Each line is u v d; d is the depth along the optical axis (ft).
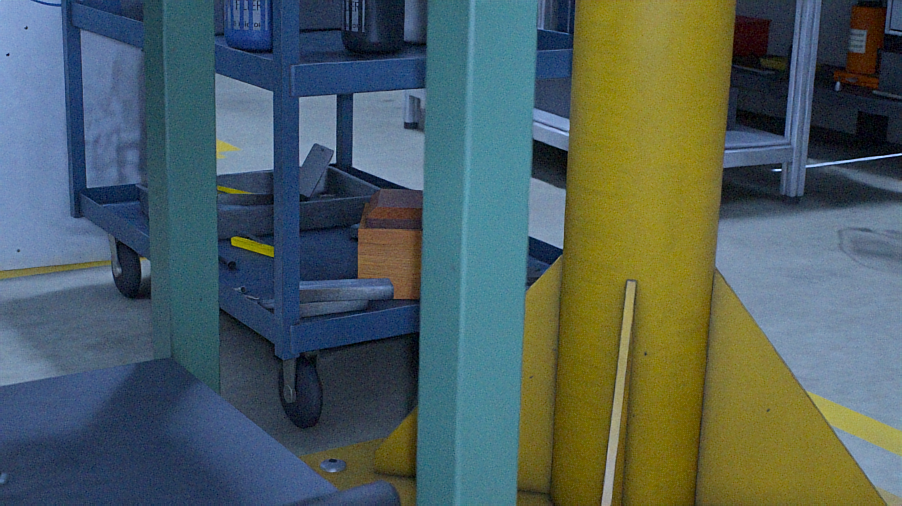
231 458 4.216
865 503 5.108
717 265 8.822
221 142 12.213
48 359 6.821
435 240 3.414
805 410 5.065
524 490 5.383
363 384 6.621
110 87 8.264
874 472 5.794
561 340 5.094
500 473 3.546
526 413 5.298
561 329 5.091
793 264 8.896
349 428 6.099
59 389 4.719
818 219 10.095
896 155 12.556
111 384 4.779
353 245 7.291
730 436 5.151
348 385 6.603
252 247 7.108
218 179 8.052
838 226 9.908
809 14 10.125
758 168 11.804
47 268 8.323
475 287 3.358
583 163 4.821
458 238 3.324
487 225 3.333
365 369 6.819
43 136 8.159
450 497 3.506
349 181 8.131
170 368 4.948
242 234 7.361
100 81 8.228
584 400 4.998
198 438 4.354
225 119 13.324
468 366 3.405
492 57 3.223
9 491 3.946
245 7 6.428
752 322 5.022
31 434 4.343
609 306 4.856
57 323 7.353
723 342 5.064
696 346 4.956
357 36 6.525
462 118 3.245
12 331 7.207
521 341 3.479
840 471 5.097
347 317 5.790
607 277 4.836
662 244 4.770
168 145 4.871
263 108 13.979
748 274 8.642
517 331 3.464
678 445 5.018
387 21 6.513
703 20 4.594
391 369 6.830
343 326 5.790
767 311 7.915
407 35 6.942
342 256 7.080
